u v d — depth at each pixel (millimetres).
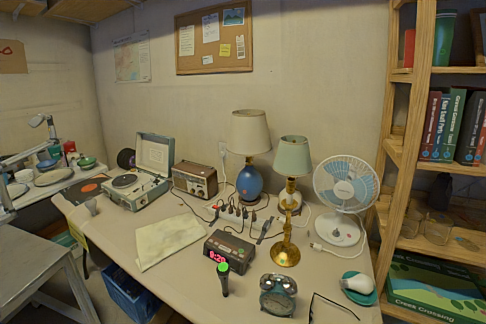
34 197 1011
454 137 491
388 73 767
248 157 1010
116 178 1102
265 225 820
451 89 477
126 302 915
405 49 709
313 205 987
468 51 651
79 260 1301
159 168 1256
